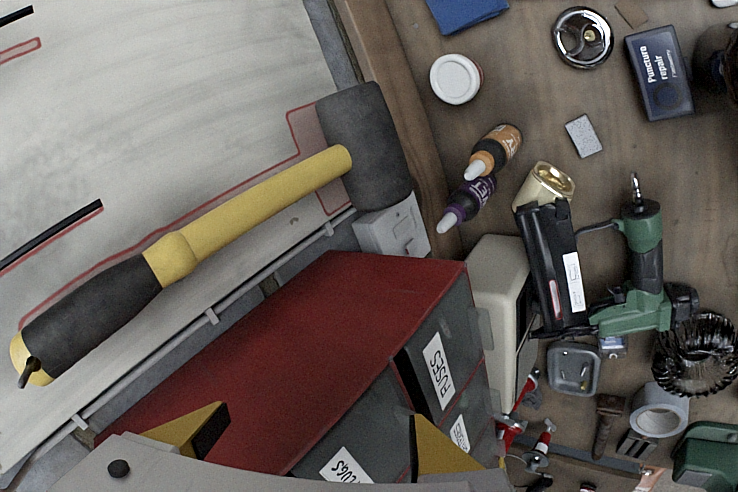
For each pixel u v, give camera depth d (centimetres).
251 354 23.2
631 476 48.1
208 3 20.4
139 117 18.3
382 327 21.2
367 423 26.3
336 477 15.6
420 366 30.3
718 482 25.9
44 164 14.0
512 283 36.5
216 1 20.8
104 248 17.4
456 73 34.4
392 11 38.2
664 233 29.9
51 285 14.7
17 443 11.6
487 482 7.4
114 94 16.8
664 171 26.9
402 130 40.8
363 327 21.9
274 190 20.9
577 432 56.8
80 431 17.8
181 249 16.8
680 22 17.8
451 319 28.5
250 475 6.5
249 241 25.4
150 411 20.0
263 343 24.0
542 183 33.3
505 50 32.6
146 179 19.2
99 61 15.5
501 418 50.9
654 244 27.5
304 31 27.3
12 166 12.4
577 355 47.6
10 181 12.4
